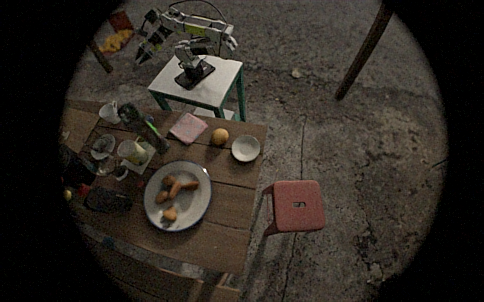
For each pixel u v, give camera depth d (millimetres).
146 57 664
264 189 1265
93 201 471
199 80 899
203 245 569
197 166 674
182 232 586
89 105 843
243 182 666
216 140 714
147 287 727
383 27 1049
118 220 595
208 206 608
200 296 725
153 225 593
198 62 859
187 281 753
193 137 743
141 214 609
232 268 539
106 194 489
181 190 646
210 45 721
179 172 672
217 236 583
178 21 634
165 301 704
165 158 709
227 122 787
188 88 872
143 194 642
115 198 523
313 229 854
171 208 606
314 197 925
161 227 574
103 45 2248
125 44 2259
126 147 619
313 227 857
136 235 575
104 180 662
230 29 657
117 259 775
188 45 770
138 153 640
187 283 749
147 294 711
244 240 578
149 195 624
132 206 620
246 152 716
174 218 582
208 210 621
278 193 935
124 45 2243
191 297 721
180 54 772
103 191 483
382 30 1071
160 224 579
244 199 639
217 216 612
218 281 870
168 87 889
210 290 739
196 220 587
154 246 562
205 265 542
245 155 709
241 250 564
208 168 691
